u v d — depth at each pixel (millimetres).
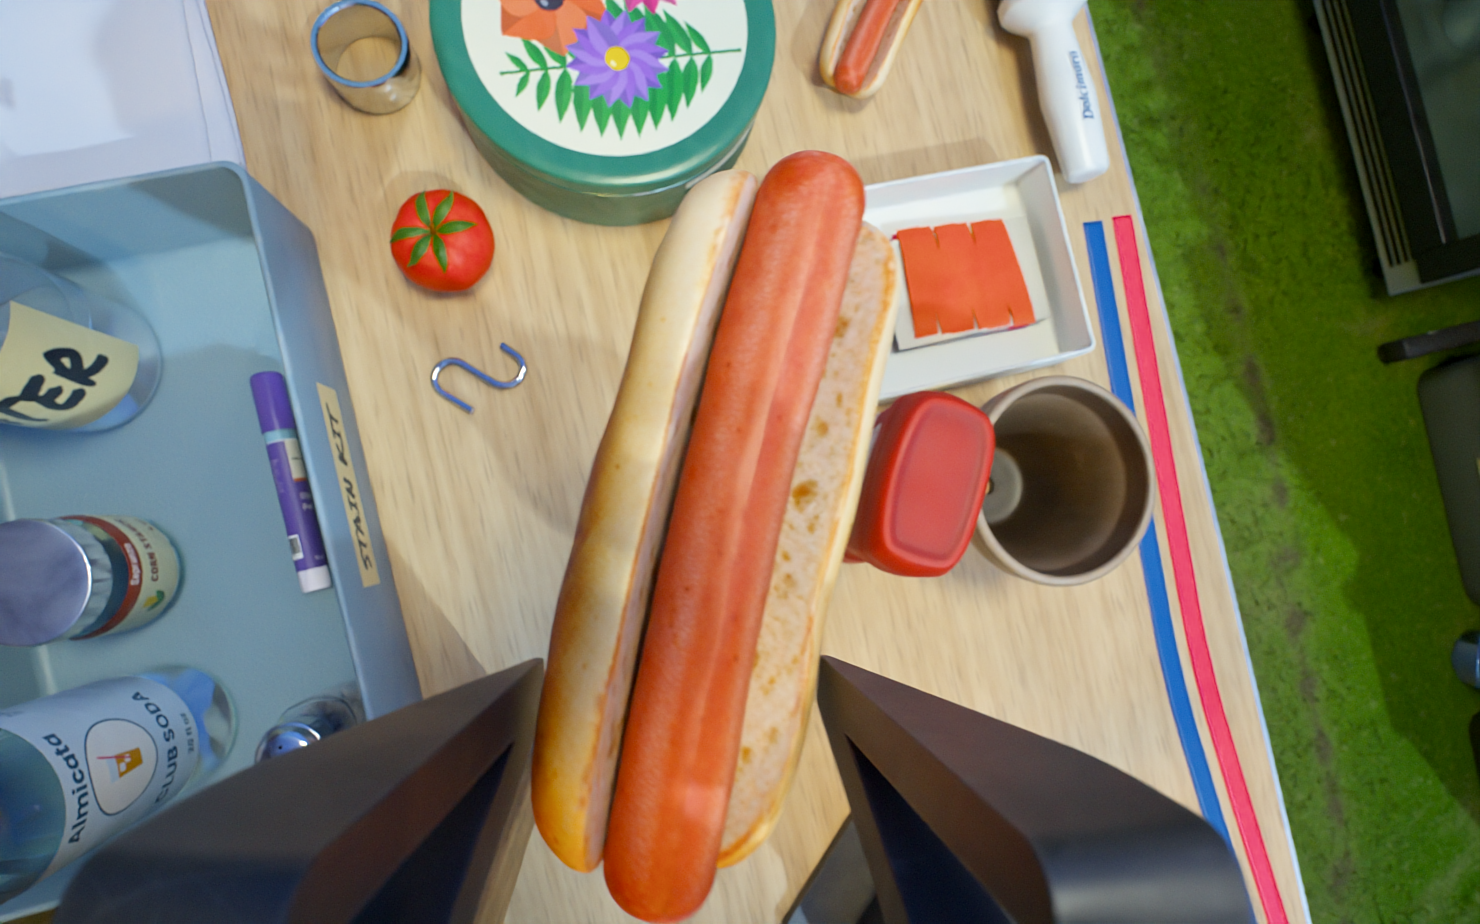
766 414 121
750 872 469
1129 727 511
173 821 70
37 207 356
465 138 463
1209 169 1406
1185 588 522
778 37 495
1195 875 68
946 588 496
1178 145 1398
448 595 450
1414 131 1249
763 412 121
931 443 326
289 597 432
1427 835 1416
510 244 464
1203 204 1401
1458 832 1427
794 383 122
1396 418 1445
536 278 465
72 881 62
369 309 450
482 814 110
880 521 321
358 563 390
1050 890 66
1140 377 523
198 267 432
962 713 106
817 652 135
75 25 425
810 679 133
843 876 468
